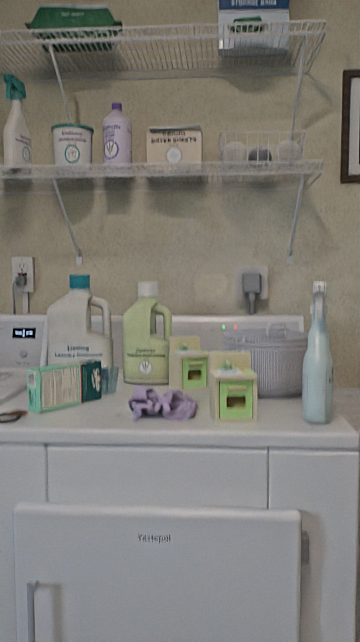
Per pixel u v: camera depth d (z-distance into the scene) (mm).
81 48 1610
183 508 989
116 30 1604
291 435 988
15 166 1524
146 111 1783
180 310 1830
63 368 1172
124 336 1436
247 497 1002
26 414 1128
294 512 971
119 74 1779
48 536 995
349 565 1000
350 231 1771
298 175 1768
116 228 1822
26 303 1852
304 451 990
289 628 978
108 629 1002
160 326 1624
